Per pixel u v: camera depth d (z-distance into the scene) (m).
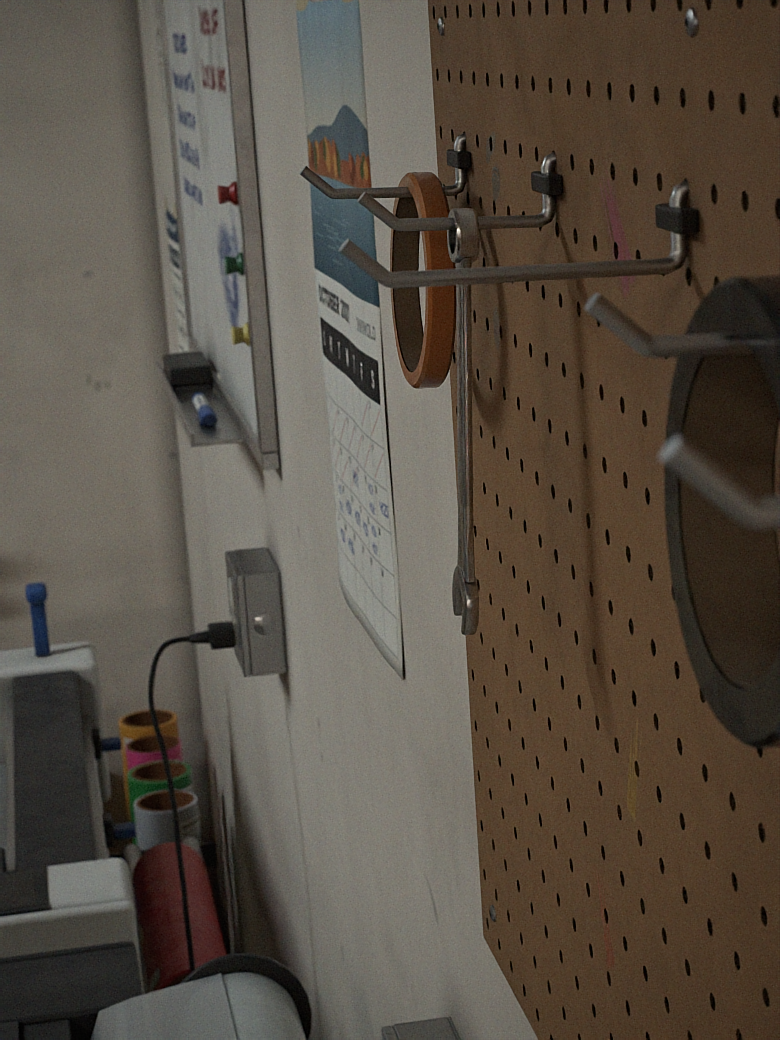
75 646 2.864
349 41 1.324
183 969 2.331
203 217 2.400
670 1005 0.721
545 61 0.755
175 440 3.512
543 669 0.860
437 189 0.885
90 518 3.516
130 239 3.428
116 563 3.540
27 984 1.708
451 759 1.240
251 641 2.096
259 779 2.588
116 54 3.361
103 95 3.371
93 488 3.506
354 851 1.737
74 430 3.480
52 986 1.701
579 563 0.783
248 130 1.910
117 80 3.370
